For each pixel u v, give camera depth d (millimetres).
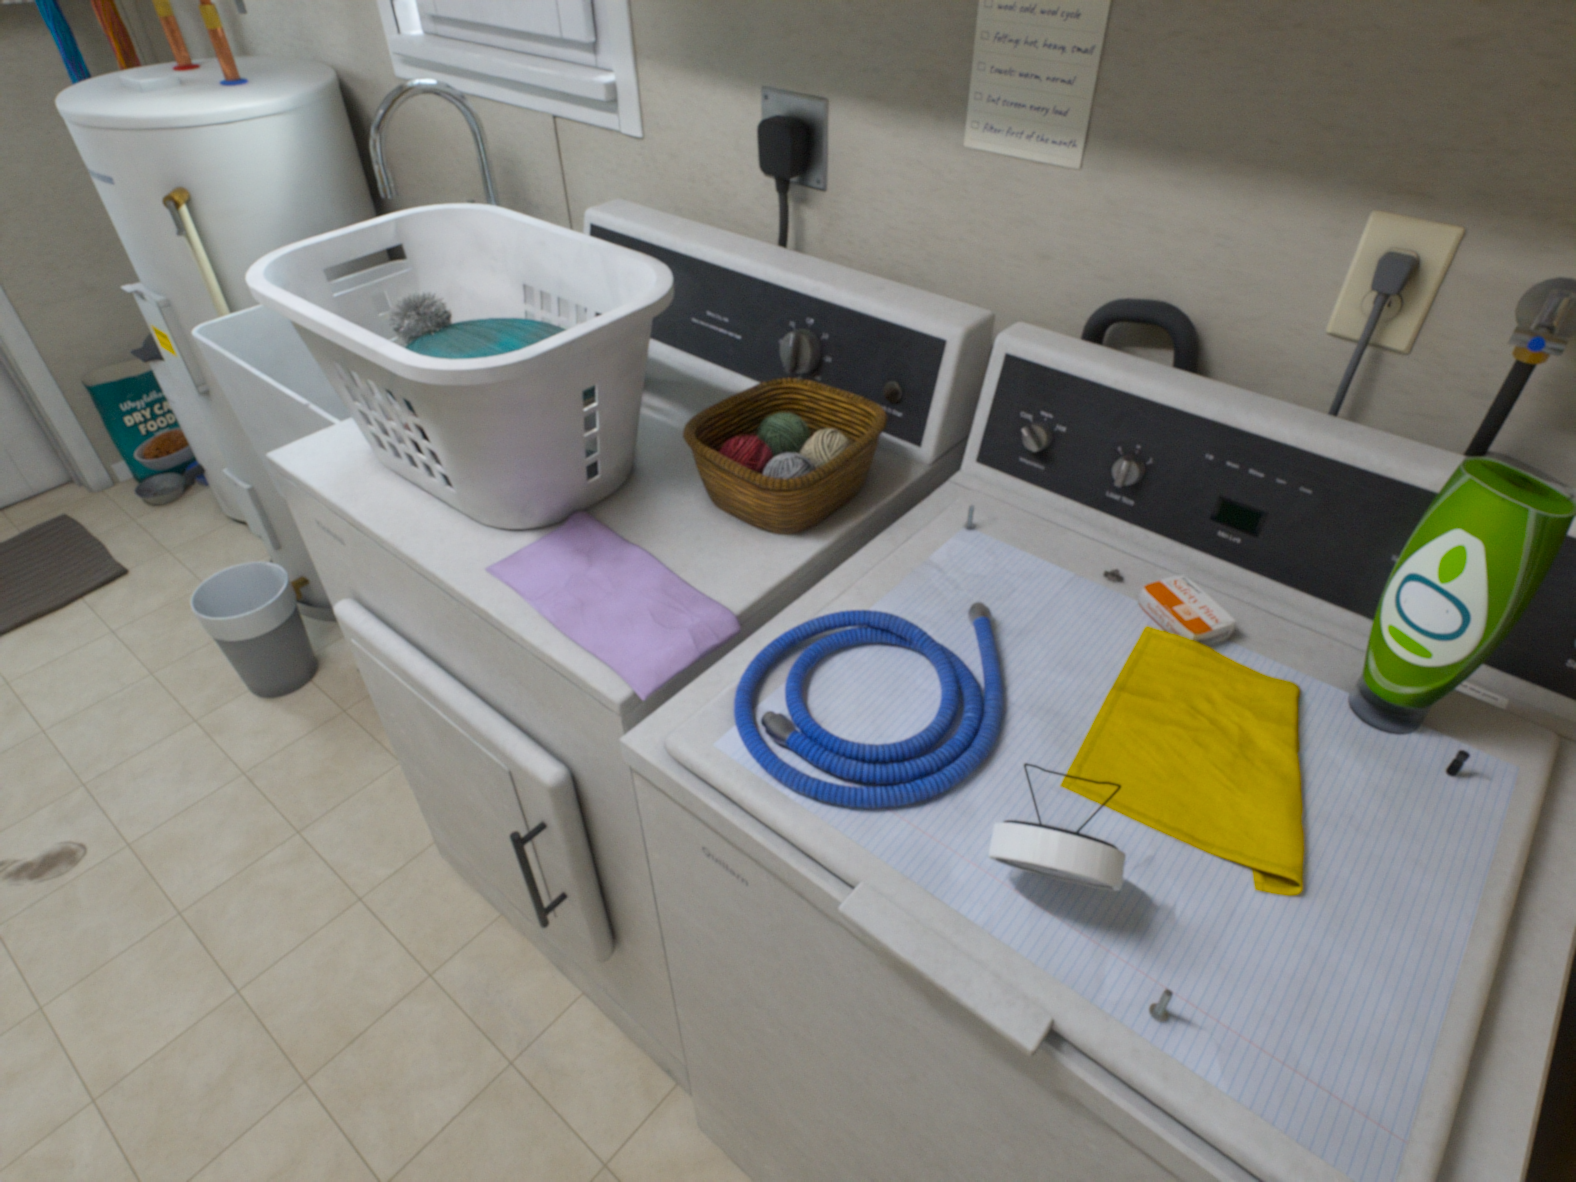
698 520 1078
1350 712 808
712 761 774
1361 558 900
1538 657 834
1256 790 739
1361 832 715
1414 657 741
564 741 1010
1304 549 930
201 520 2653
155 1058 1512
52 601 2369
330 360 1042
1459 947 643
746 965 921
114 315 2624
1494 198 815
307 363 1788
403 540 1054
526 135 1628
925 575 957
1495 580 671
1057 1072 625
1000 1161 764
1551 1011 635
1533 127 775
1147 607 903
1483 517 664
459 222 1205
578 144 1552
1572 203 783
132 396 2639
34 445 2687
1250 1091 573
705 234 1327
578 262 1118
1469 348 882
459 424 937
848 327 1176
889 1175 956
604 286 1105
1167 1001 593
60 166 2400
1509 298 843
